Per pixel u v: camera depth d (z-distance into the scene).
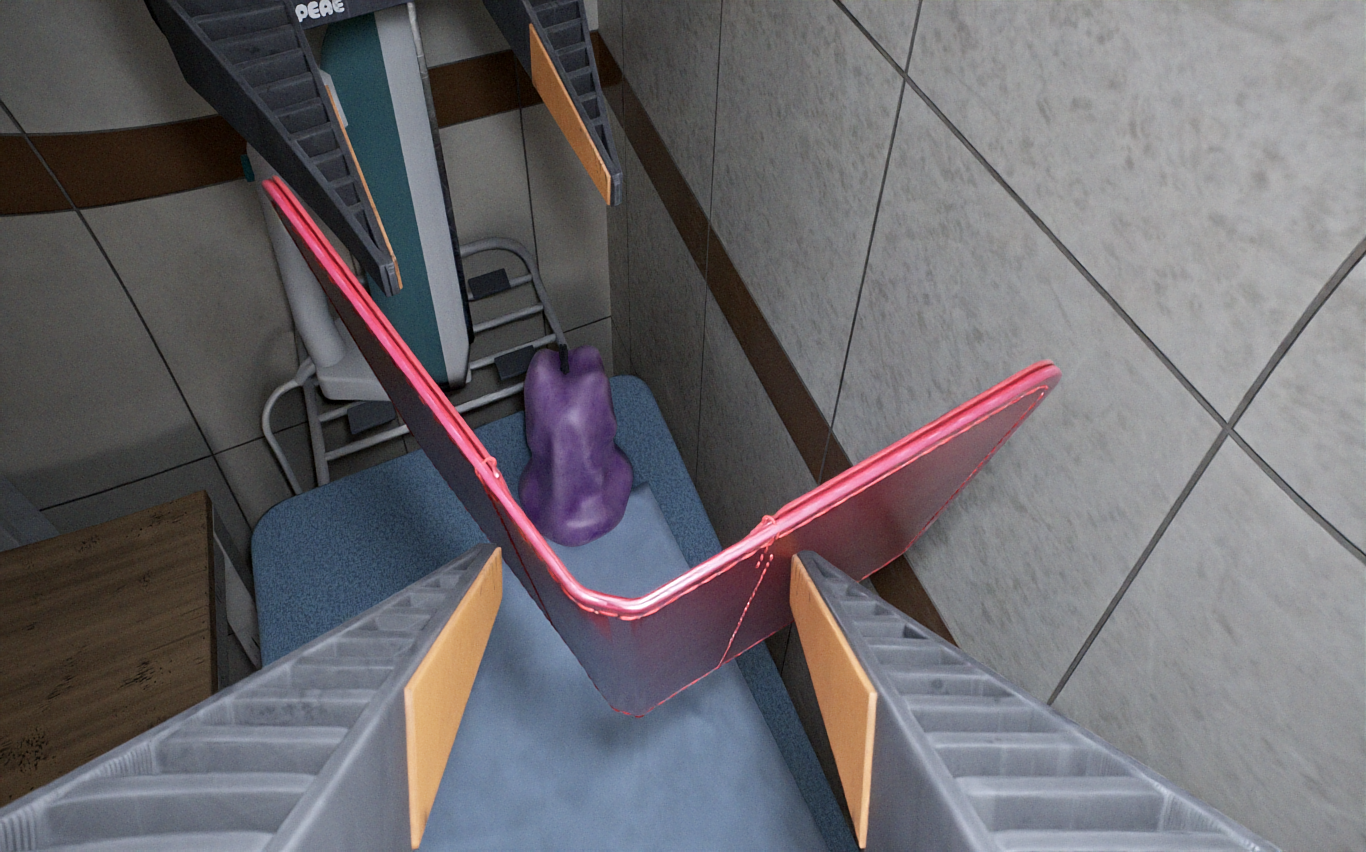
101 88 0.652
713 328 0.702
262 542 0.624
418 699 0.107
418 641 0.116
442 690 0.119
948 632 0.464
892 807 0.101
